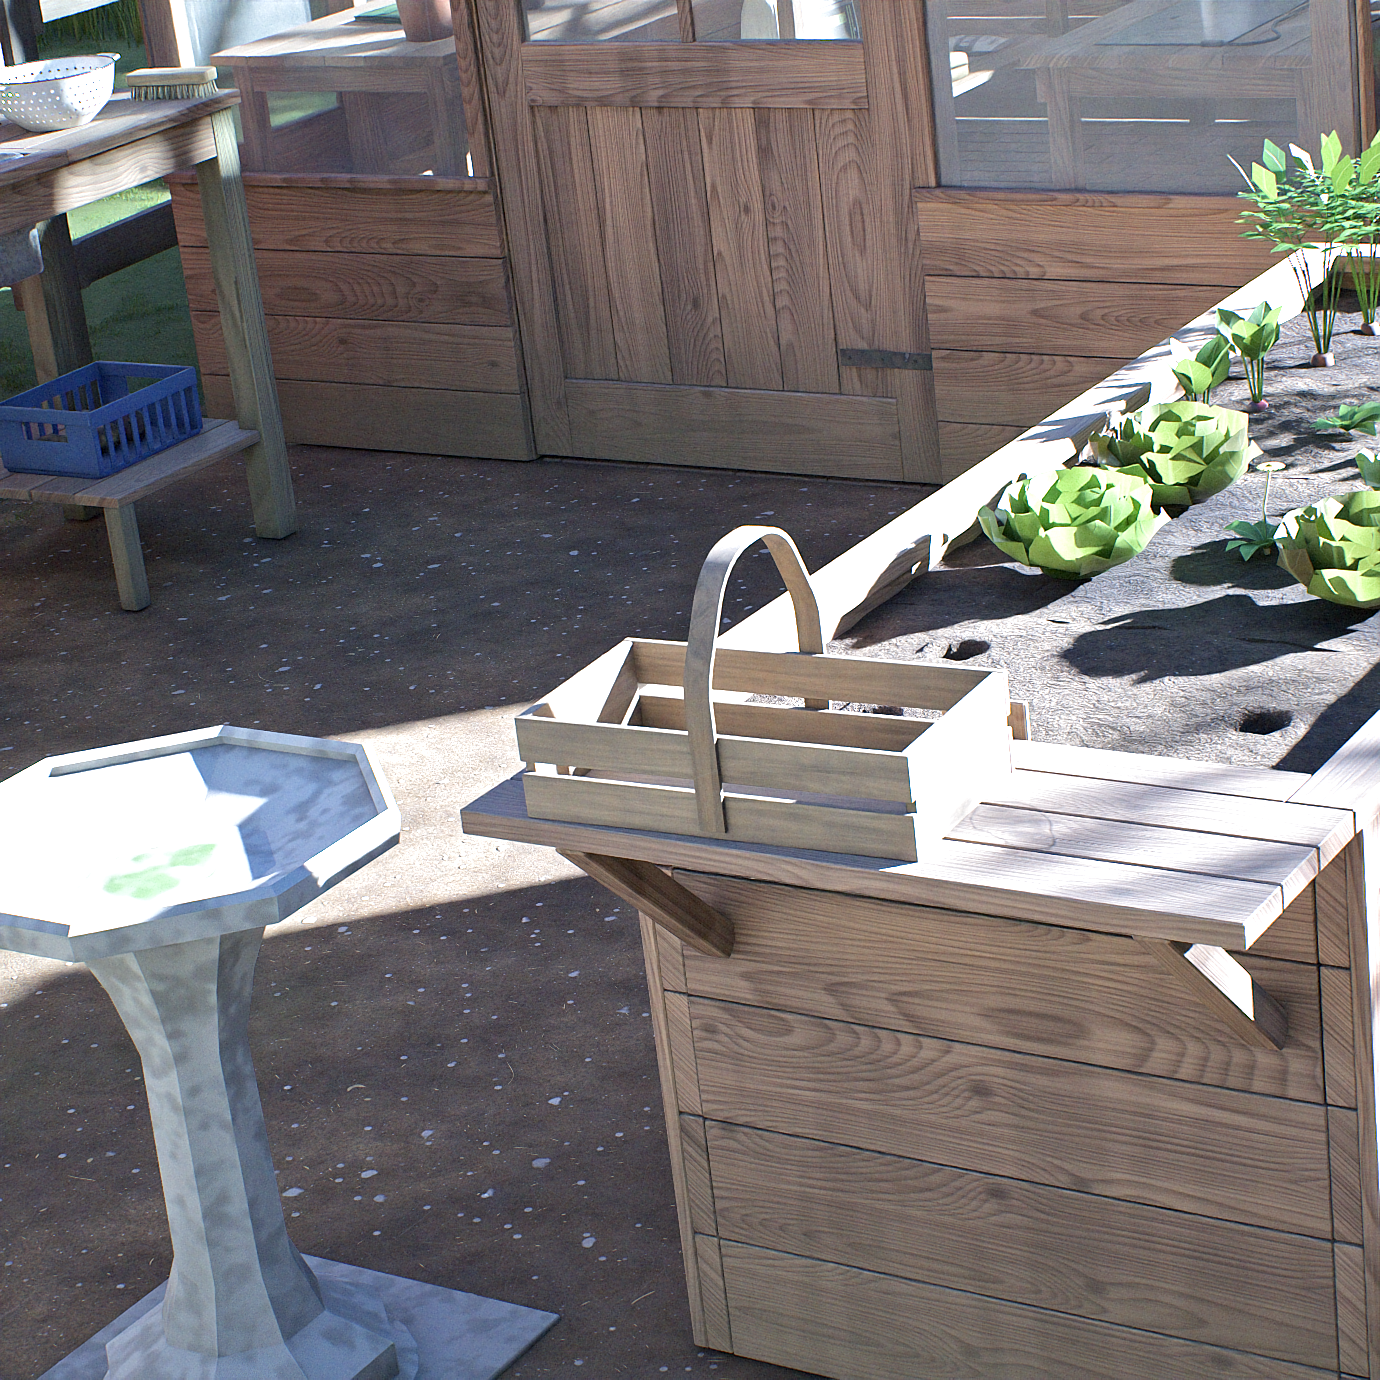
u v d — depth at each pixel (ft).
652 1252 12.521
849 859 9.658
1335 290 15.397
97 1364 12.186
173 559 21.145
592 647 18.756
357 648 19.186
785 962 10.990
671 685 10.607
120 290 28.313
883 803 9.943
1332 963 9.885
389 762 17.472
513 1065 14.080
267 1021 14.745
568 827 10.126
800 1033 11.066
